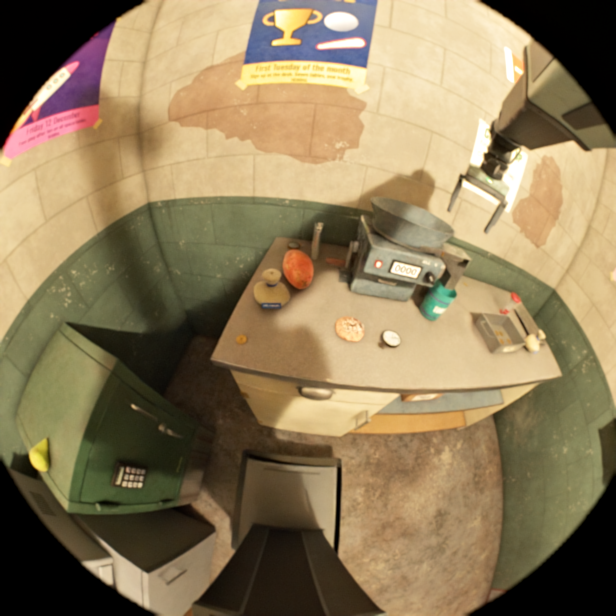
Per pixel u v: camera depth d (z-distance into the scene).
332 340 0.445
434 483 0.744
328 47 0.248
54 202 0.184
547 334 0.708
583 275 0.391
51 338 0.255
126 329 0.697
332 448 0.951
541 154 0.259
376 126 0.453
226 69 0.301
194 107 0.401
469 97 0.263
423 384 0.376
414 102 0.357
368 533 0.549
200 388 1.104
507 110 0.085
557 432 0.364
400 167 0.540
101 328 0.533
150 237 0.776
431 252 0.405
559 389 0.487
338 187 0.630
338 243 0.790
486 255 0.689
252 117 0.460
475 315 0.577
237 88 0.370
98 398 0.231
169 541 0.208
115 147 0.345
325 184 0.628
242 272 0.948
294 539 0.352
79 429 0.157
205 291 1.072
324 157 0.558
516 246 0.605
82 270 0.401
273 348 0.412
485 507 0.487
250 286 0.548
